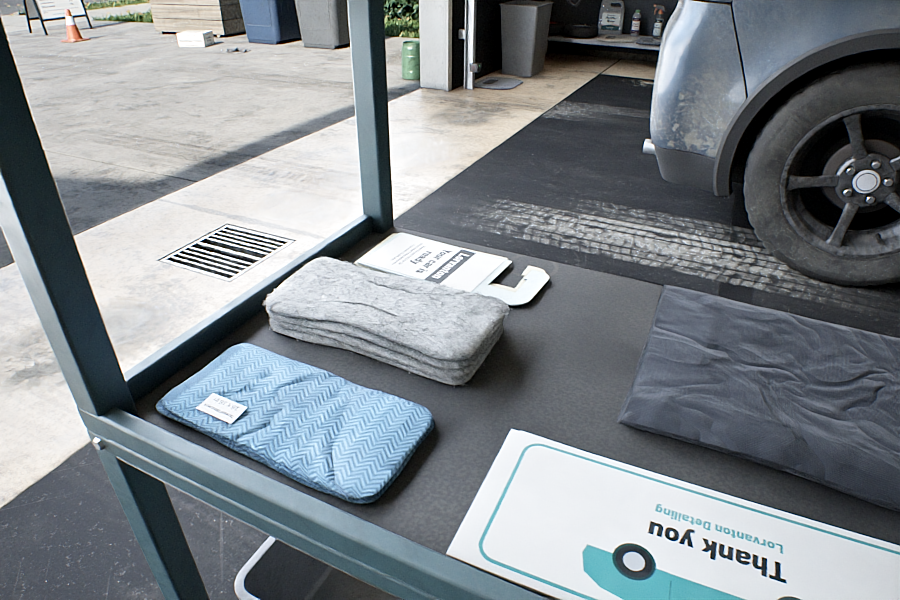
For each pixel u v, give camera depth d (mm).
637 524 345
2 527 939
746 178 1607
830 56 1370
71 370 381
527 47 3981
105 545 918
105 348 389
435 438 411
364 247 661
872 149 1490
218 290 1604
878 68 1352
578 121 3082
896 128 1607
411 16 6985
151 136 2861
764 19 1423
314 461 379
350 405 424
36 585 854
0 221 330
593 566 321
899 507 344
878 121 1620
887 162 1460
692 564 321
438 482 377
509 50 4041
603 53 4812
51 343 376
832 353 486
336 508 336
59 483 1022
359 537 319
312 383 444
